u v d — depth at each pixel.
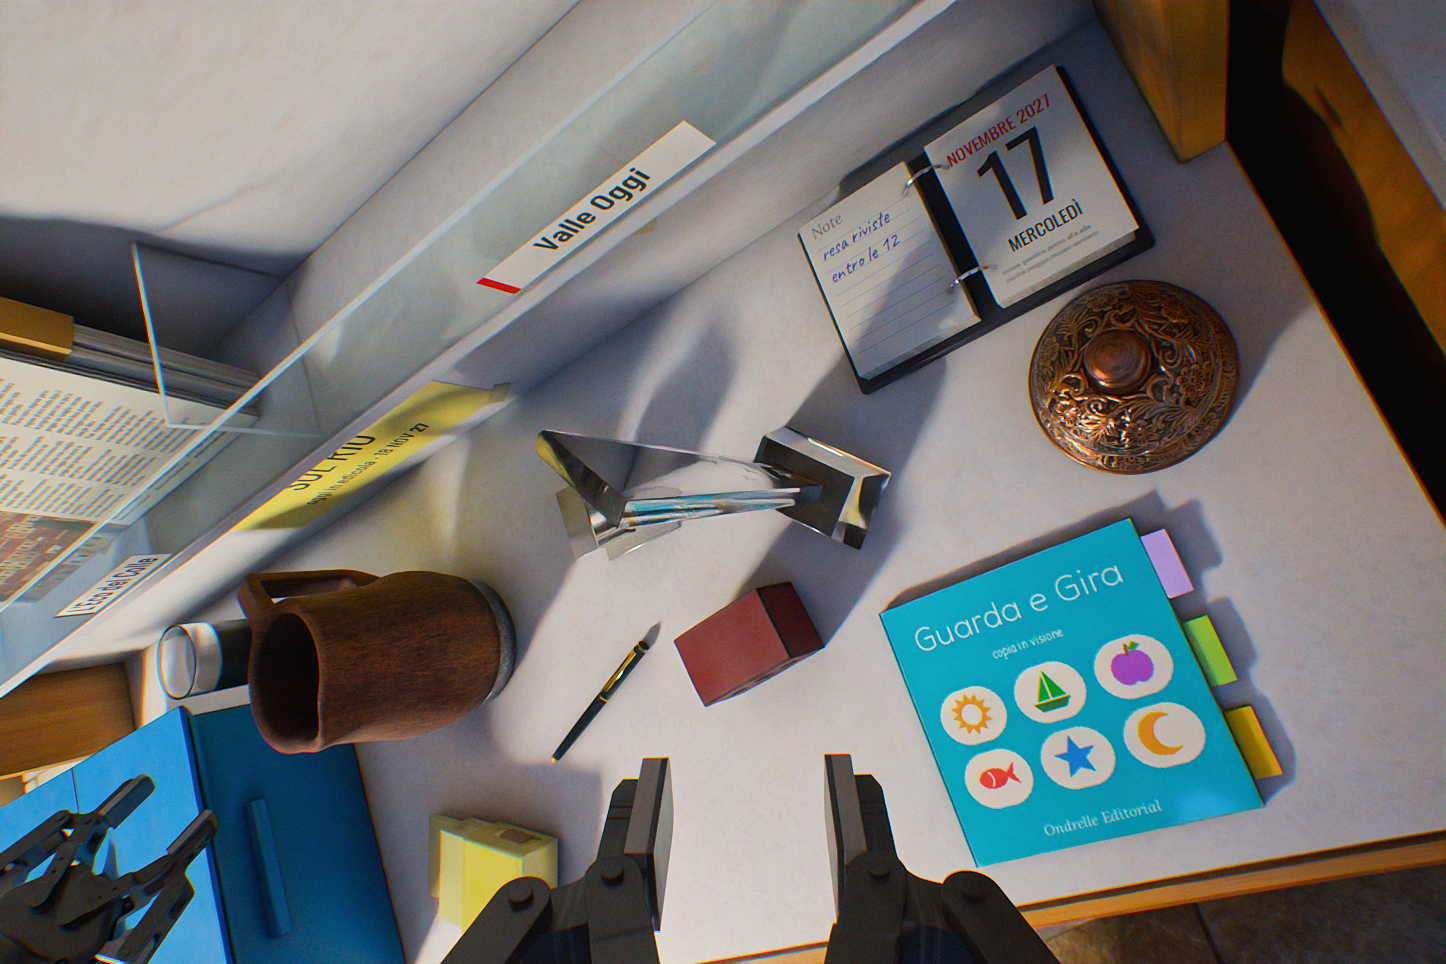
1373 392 0.595
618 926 0.164
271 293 0.462
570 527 0.592
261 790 0.730
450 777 0.750
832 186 0.569
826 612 0.568
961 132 0.504
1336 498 0.425
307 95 0.349
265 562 0.889
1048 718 0.485
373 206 0.418
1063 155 0.474
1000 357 0.514
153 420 0.440
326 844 0.756
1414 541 0.409
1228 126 0.626
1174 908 1.136
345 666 0.571
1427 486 0.578
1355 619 0.420
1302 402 0.434
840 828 0.189
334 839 0.764
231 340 0.482
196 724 0.700
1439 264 0.368
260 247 0.426
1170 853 0.459
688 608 0.625
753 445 0.600
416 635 0.621
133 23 0.295
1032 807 0.488
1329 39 0.364
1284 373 0.438
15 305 0.373
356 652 0.581
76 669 1.015
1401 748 0.410
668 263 0.591
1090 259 0.475
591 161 0.346
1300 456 0.434
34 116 0.315
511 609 0.716
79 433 0.434
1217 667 0.444
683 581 0.628
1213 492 0.453
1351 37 0.341
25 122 0.316
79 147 0.334
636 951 0.152
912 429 0.541
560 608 0.688
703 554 0.619
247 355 0.473
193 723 0.699
